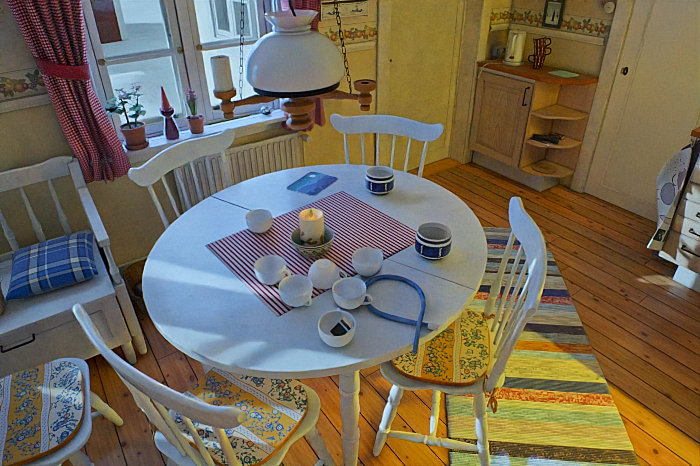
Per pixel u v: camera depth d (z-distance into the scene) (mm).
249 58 1264
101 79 2206
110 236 2514
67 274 1889
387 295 1440
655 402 1934
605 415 1883
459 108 3883
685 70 2722
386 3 2868
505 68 3384
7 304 1842
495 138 3696
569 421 1866
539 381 2045
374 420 1901
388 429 1686
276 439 1330
